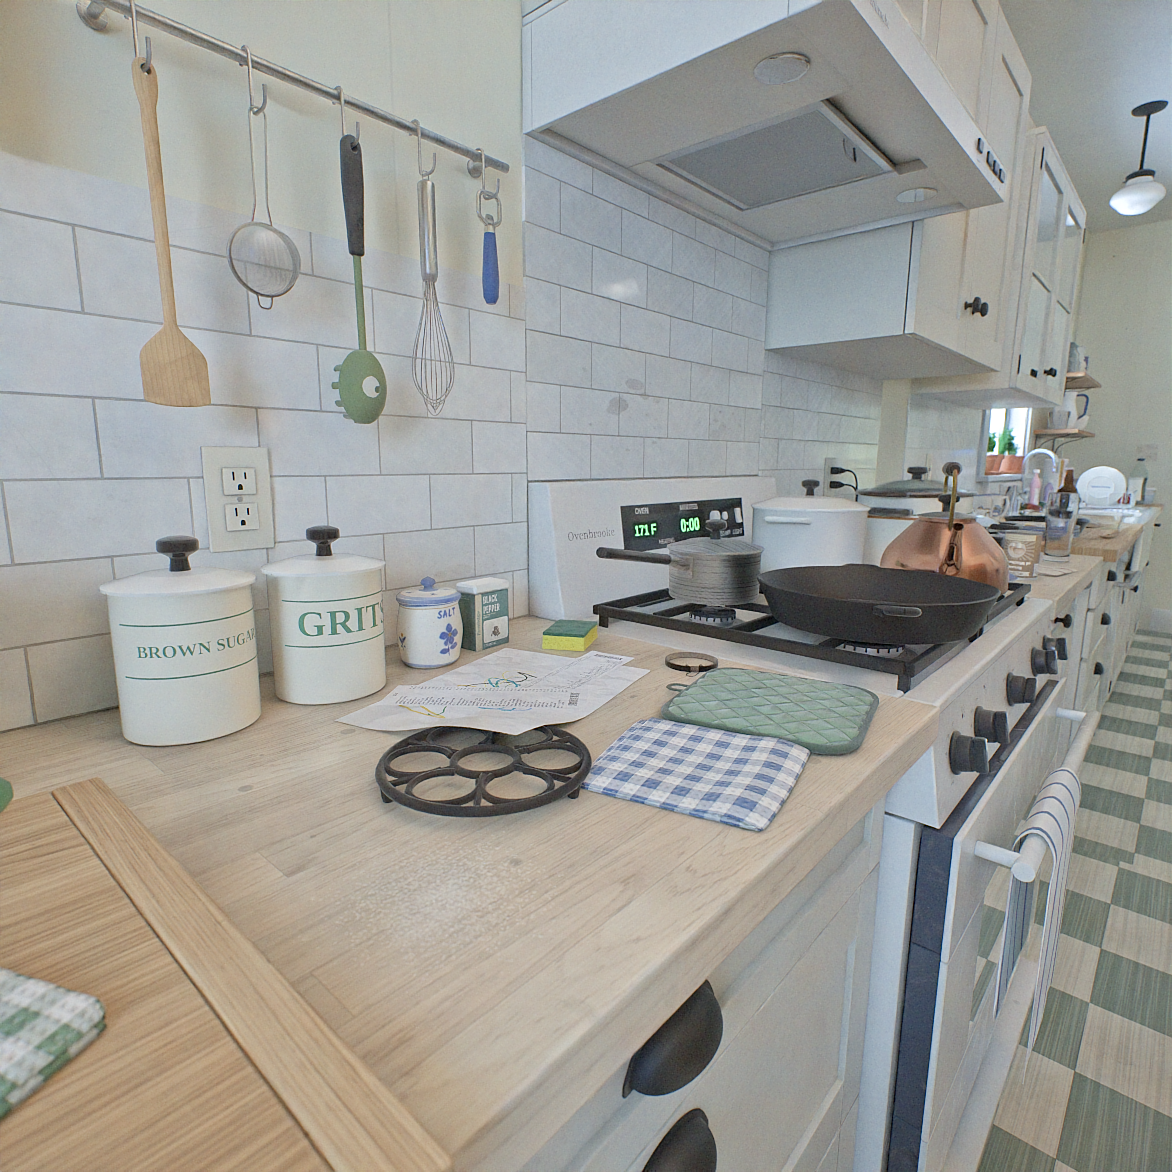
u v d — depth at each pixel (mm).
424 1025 307
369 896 397
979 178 1143
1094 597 2125
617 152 1082
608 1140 414
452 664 848
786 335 1554
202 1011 289
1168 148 3507
